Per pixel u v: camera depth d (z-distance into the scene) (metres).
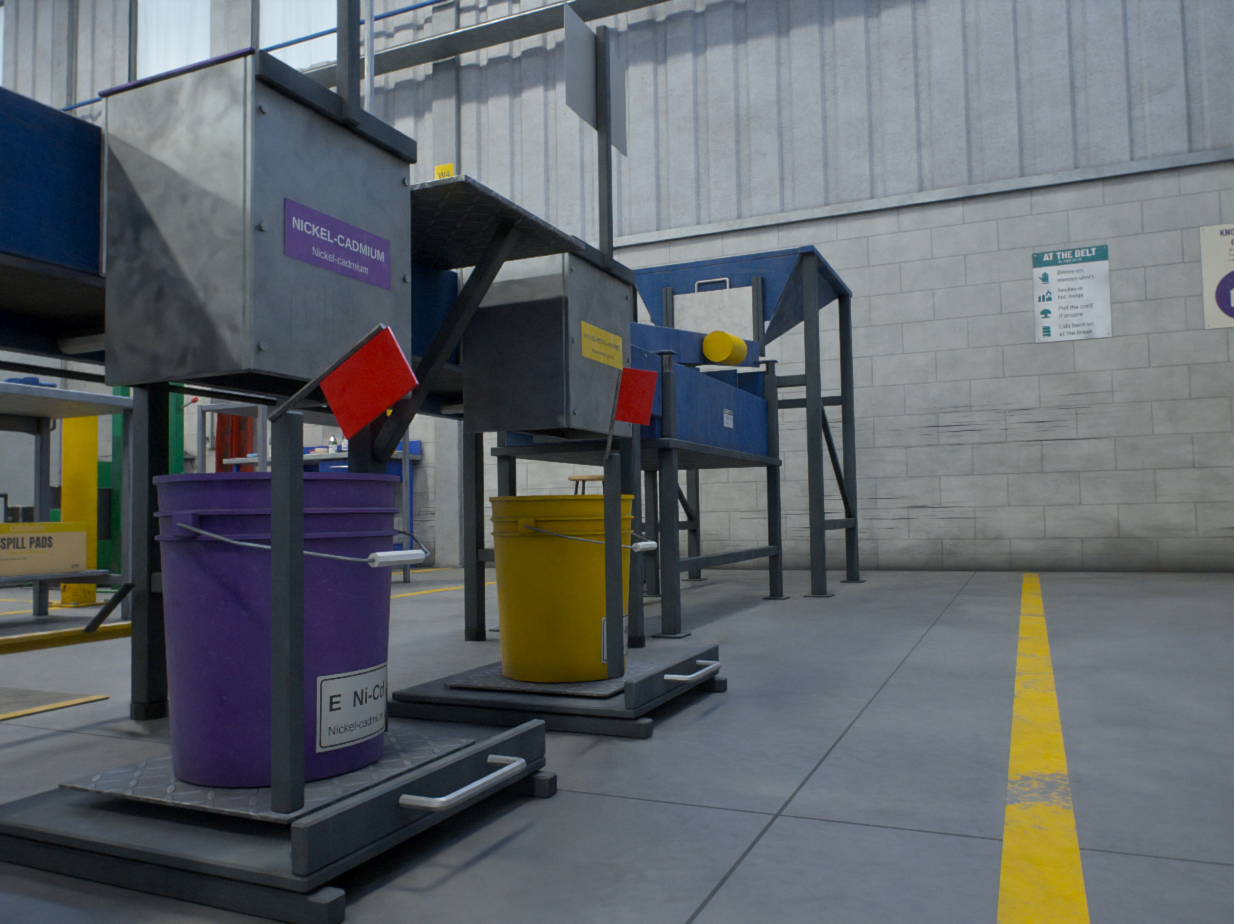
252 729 1.071
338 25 1.192
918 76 6.043
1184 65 5.412
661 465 2.961
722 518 6.440
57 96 9.406
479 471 2.966
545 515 1.802
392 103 7.767
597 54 1.941
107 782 1.107
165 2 9.049
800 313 4.668
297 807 0.915
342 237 1.193
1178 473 5.342
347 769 1.128
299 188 1.125
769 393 4.201
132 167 1.138
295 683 0.919
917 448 5.933
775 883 0.967
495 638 2.974
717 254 6.528
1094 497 5.513
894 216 6.046
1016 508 5.684
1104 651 2.470
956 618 3.286
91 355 1.745
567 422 1.781
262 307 1.064
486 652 2.668
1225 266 5.282
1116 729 1.604
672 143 6.699
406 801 1.003
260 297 1.061
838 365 6.157
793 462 6.254
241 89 1.069
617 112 2.043
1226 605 3.529
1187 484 5.321
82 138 1.144
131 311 1.128
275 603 0.920
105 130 1.161
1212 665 2.220
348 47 1.185
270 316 1.075
